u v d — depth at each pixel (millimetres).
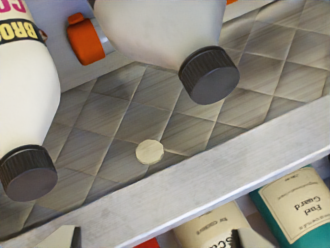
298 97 816
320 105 631
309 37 860
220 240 617
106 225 593
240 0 866
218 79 535
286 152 610
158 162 792
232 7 869
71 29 755
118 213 598
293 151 610
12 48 567
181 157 792
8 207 783
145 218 593
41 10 745
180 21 551
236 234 215
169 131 812
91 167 799
